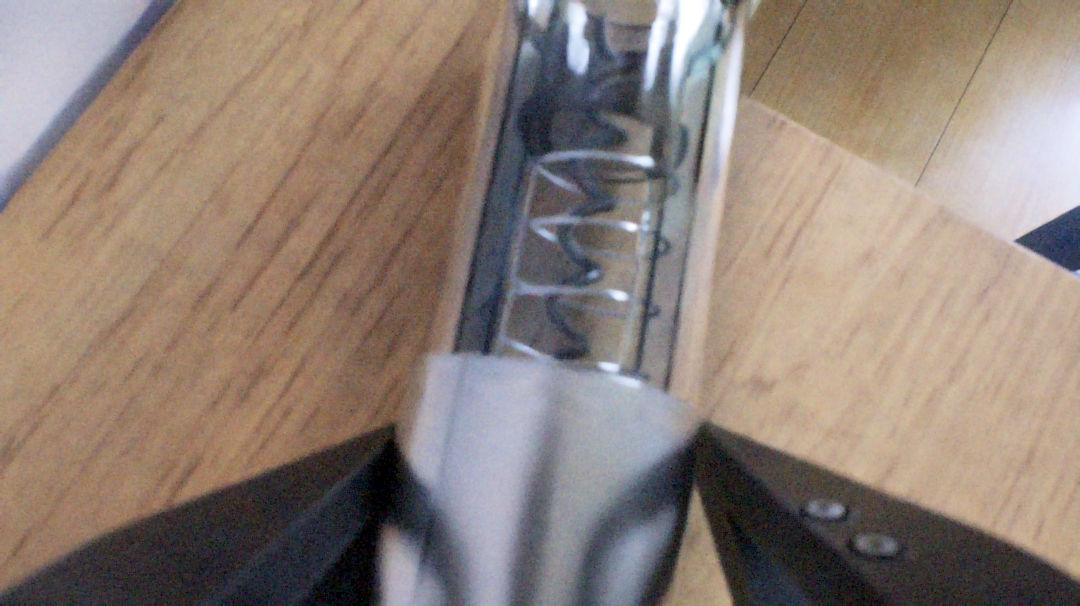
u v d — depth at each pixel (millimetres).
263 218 168
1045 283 167
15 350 160
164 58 176
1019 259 169
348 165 171
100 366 159
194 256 165
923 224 170
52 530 152
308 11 180
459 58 178
